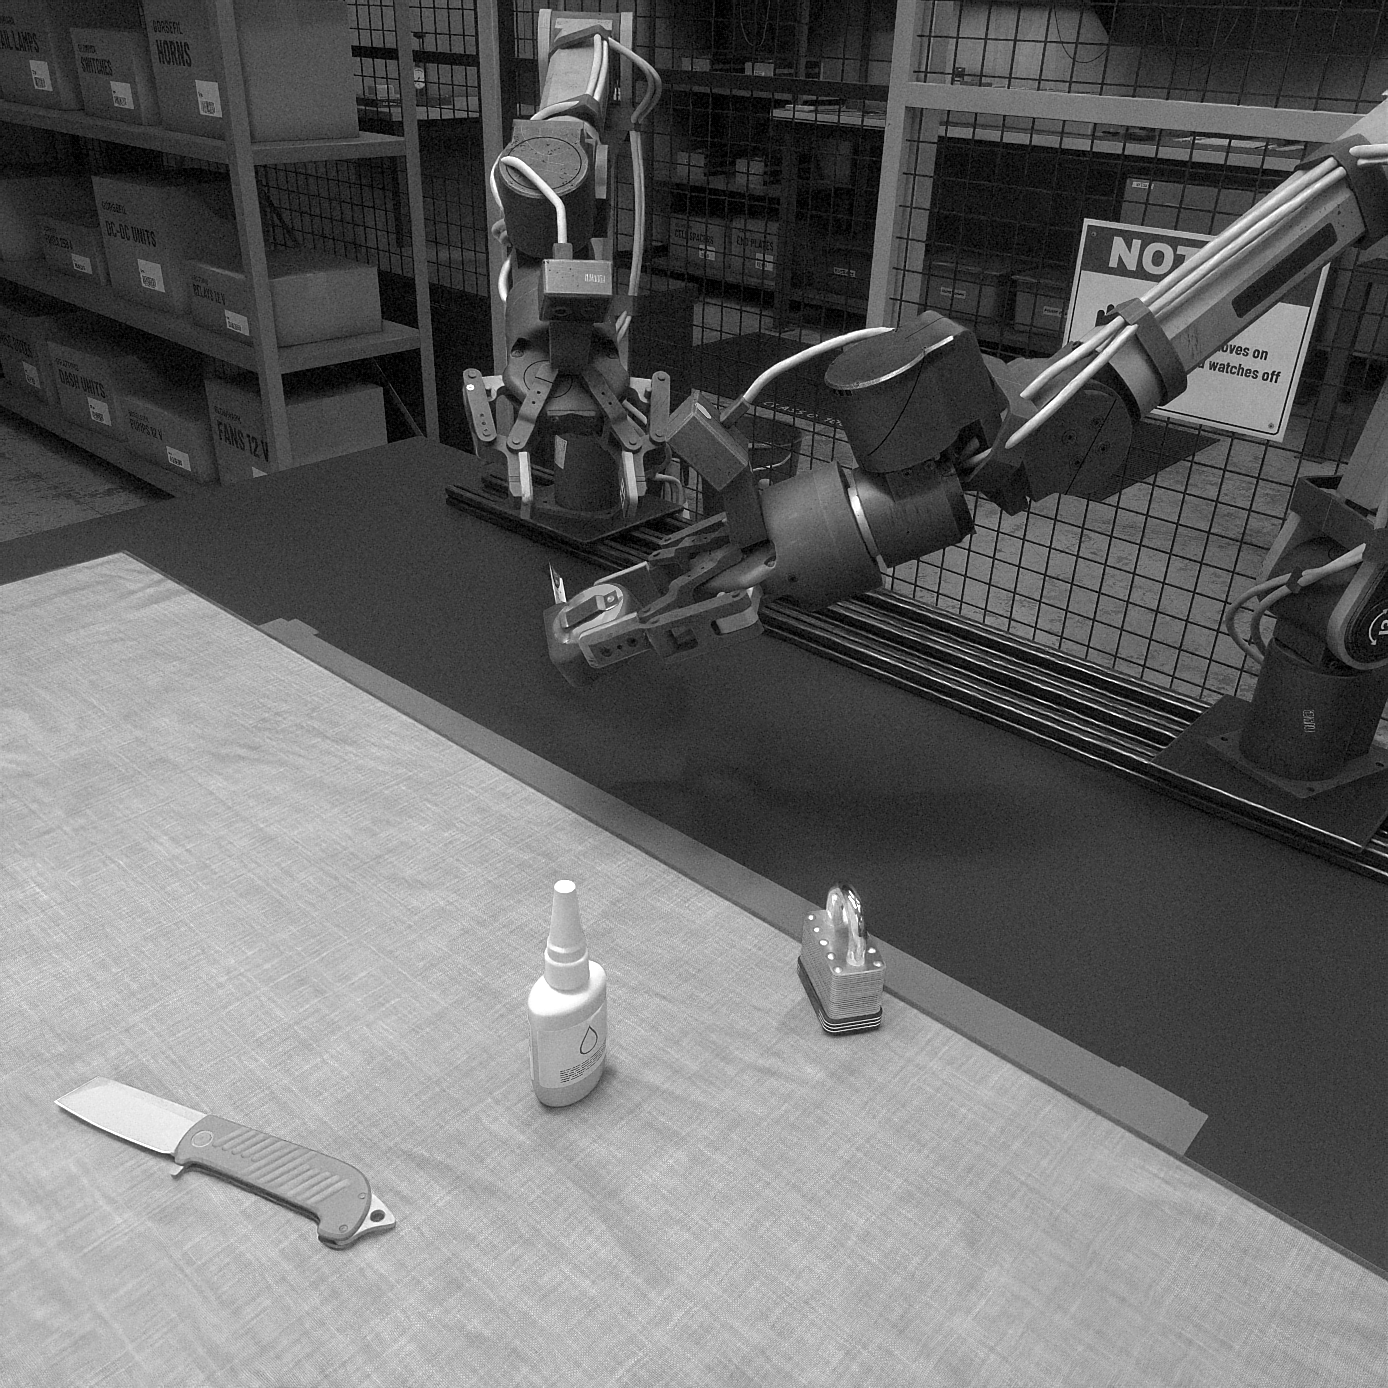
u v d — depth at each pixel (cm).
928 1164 57.2
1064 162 442.9
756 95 547.2
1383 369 463.4
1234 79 460.1
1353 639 75.0
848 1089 61.0
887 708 94.9
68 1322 49.2
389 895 73.2
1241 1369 48.9
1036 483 65.5
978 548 335.7
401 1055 62.1
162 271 305.2
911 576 317.6
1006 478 65.5
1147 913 74.0
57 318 376.2
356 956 68.4
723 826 80.6
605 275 74.2
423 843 77.8
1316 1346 49.9
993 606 303.0
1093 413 64.3
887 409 62.4
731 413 66.6
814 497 66.6
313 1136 57.6
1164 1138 59.1
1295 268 64.2
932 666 96.8
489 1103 59.6
